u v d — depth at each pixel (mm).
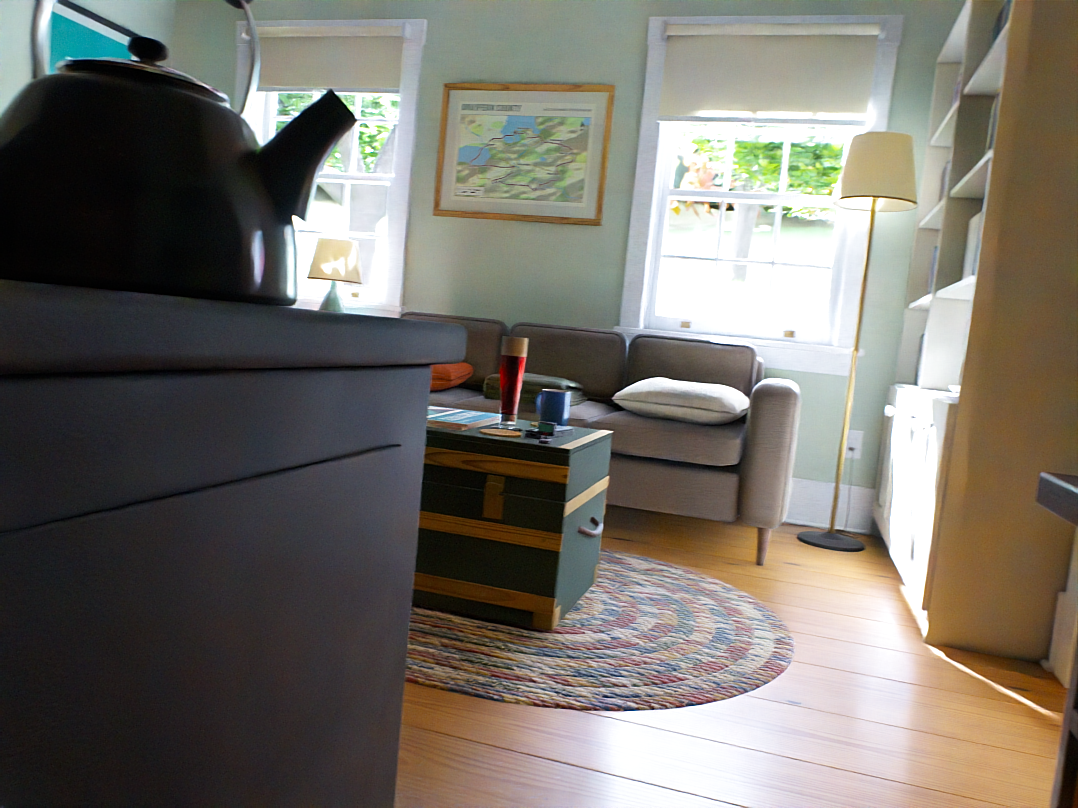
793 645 2012
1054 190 1995
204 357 345
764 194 3515
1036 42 1988
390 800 629
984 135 2618
